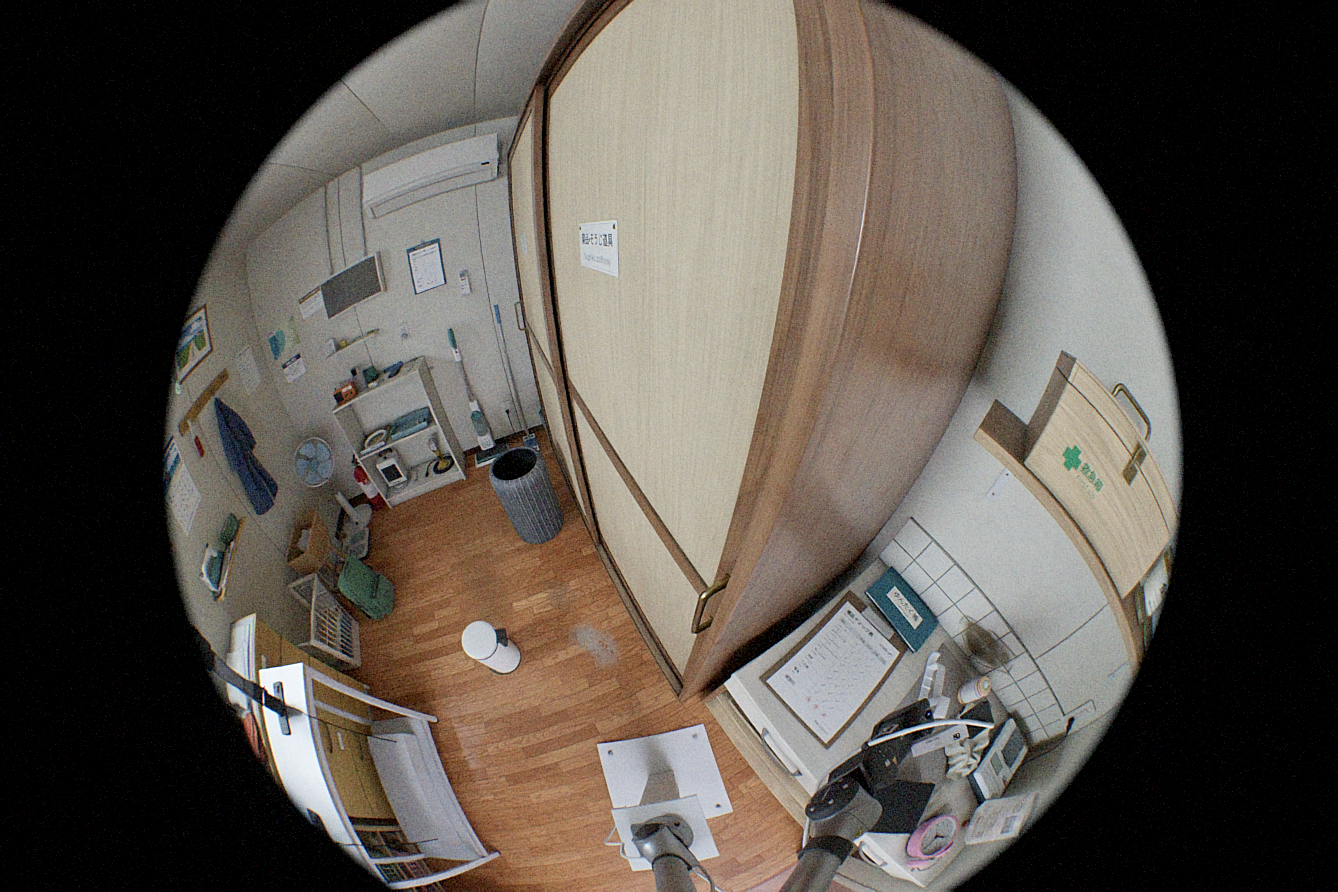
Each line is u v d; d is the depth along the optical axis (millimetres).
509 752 849
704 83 123
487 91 483
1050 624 248
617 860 513
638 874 457
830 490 222
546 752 886
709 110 141
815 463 174
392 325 1327
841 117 56
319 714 362
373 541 1527
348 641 913
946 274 132
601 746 935
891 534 668
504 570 1537
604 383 624
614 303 443
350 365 1258
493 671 1122
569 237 540
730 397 280
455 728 864
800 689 487
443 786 546
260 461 687
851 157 66
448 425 1900
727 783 827
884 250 93
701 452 363
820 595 824
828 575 586
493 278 1552
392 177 653
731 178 169
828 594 943
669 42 101
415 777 482
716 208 197
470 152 824
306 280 712
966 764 237
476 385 1924
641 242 313
